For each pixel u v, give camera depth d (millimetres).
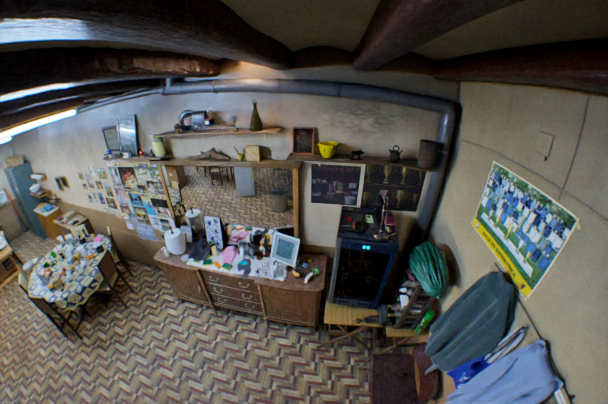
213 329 2299
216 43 572
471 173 1287
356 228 1657
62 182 2844
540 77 448
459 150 1454
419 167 1540
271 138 1862
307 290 1878
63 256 2124
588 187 389
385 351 1799
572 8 175
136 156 2059
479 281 934
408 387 1281
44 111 825
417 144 1655
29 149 2781
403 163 1620
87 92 1071
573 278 404
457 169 1486
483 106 1104
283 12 724
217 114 1841
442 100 1368
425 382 1158
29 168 2965
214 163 1955
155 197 2434
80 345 1636
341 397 1575
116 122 2060
